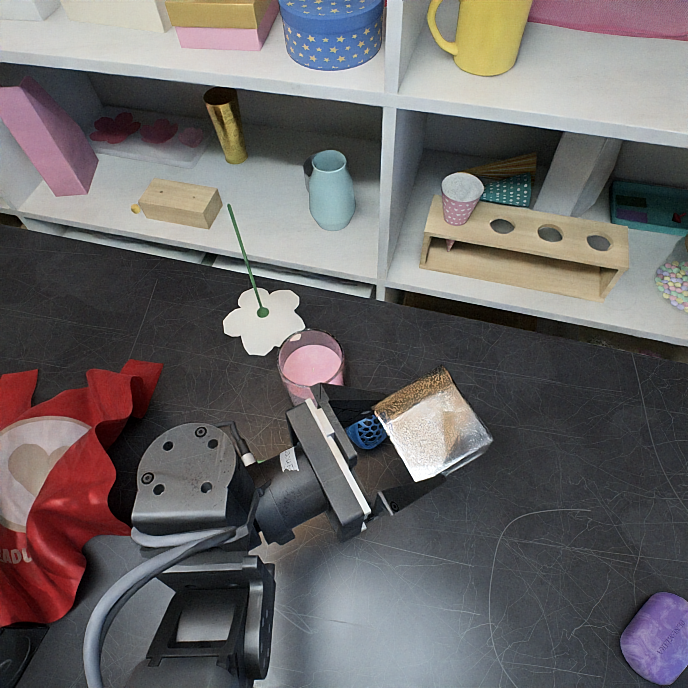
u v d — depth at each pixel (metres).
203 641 0.281
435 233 0.782
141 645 0.498
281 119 1.074
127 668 0.488
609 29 0.605
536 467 0.575
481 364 0.648
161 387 0.651
